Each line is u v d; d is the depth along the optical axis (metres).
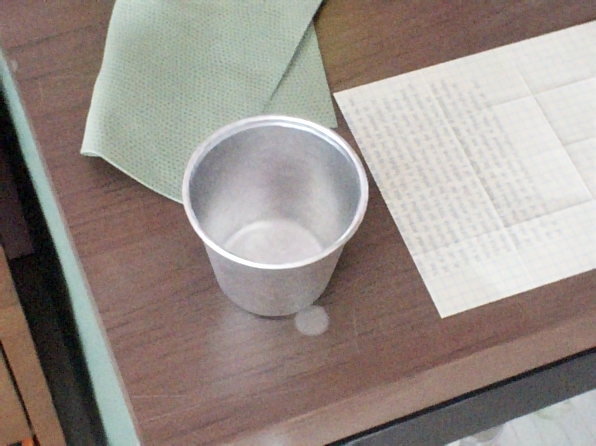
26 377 0.814
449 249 0.546
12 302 0.738
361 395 0.509
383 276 0.538
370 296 0.533
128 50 0.582
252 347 0.518
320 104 0.585
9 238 1.431
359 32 0.611
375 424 0.542
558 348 0.552
